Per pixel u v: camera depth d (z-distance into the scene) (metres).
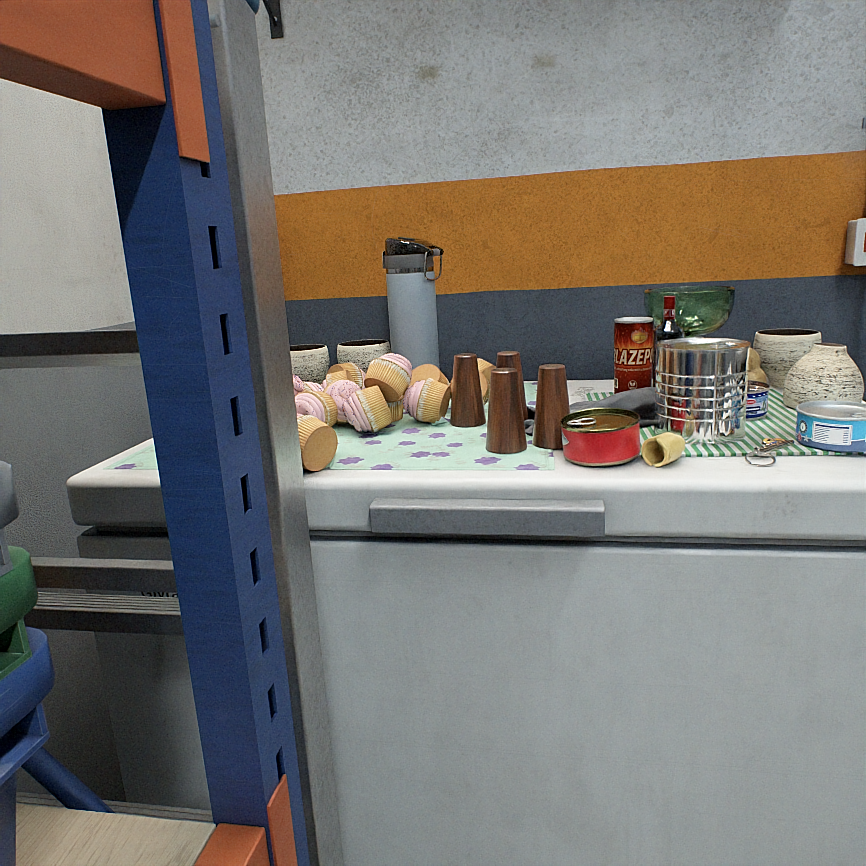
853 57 1.121
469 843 0.855
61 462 0.995
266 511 0.469
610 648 0.758
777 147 1.171
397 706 0.824
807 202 1.184
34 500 0.944
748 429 0.850
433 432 0.930
